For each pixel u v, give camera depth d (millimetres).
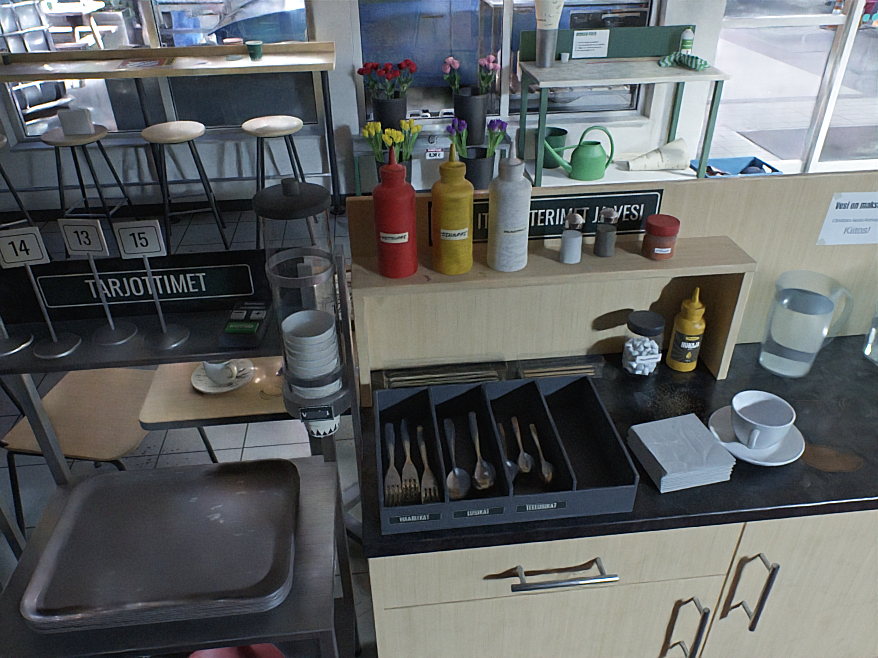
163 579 1142
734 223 1257
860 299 1383
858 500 1051
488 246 1159
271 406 1515
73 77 3521
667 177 4045
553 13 3722
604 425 1121
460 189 1073
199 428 2227
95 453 1816
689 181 1206
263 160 3887
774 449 1127
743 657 1298
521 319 1322
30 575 1193
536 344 1358
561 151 4159
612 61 4005
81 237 1053
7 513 1484
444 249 1124
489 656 1206
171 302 1193
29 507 2260
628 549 1086
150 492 1310
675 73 3727
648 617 1194
